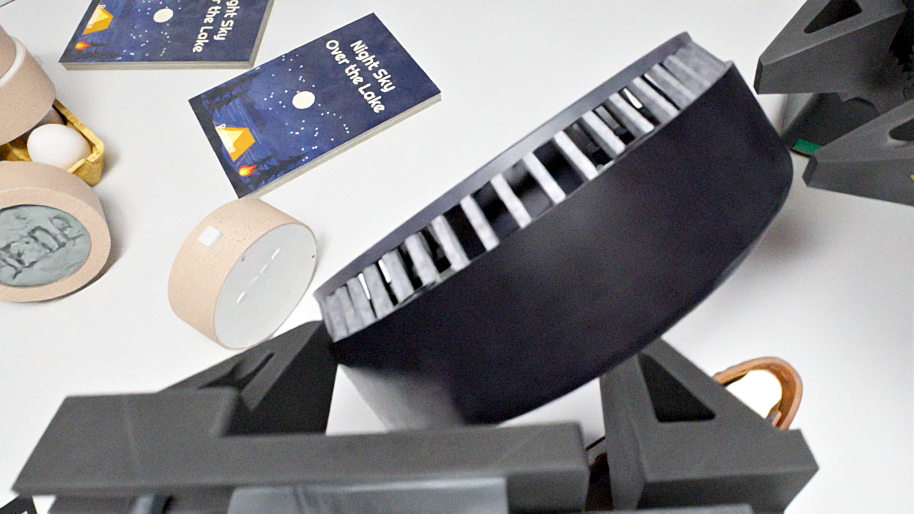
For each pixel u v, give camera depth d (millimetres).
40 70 422
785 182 112
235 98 489
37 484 75
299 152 458
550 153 152
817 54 170
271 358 110
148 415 83
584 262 90
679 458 96
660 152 93
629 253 90
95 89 519
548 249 90
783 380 158
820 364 375
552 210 89
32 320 407
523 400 97
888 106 187
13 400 379
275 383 100
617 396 114
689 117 98
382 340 108
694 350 383
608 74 508
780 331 388
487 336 95
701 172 96
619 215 90
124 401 85
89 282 421
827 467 344
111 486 74
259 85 496
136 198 457
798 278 406
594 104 108
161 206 453
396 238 114
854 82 189
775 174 110
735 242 96
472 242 157
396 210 444
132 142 486
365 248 429
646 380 120
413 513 71
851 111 401
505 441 75
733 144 103
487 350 96
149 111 503
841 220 428
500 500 71
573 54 521
